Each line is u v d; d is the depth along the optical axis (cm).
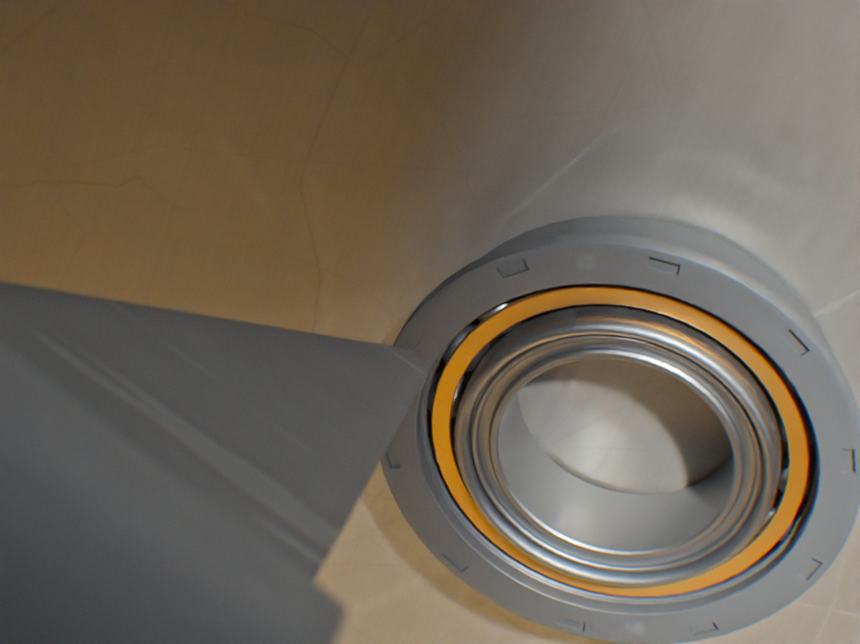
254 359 7.5
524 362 12.2
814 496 12.2
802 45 11.1
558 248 11.6
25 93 12.8
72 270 13.6
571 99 11.8
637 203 12.1
